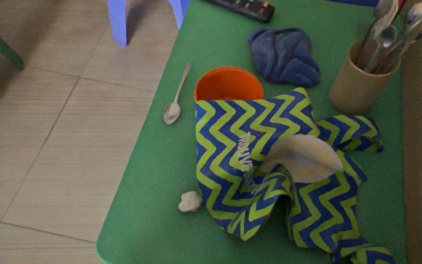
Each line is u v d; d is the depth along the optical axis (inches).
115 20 50.38
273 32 28.74
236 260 21.37
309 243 21.31
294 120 21.38
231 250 21.64
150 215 22.60
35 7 56.95
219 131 23.04
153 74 51.05
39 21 55.55
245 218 19.42
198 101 23.98
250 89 25.71
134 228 22.20
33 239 39.74
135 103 48.56
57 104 48.27
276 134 20.92
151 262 21.26
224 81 26.21
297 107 22.06
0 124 46.66
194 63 28.68
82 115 47.50
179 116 26.21
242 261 21.35
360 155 24.88
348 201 22.99
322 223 21.81
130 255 21.44
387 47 23.22
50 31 54.62
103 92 49.36
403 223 22.65
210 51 29.32
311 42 29.92
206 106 23.66
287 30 28.93
